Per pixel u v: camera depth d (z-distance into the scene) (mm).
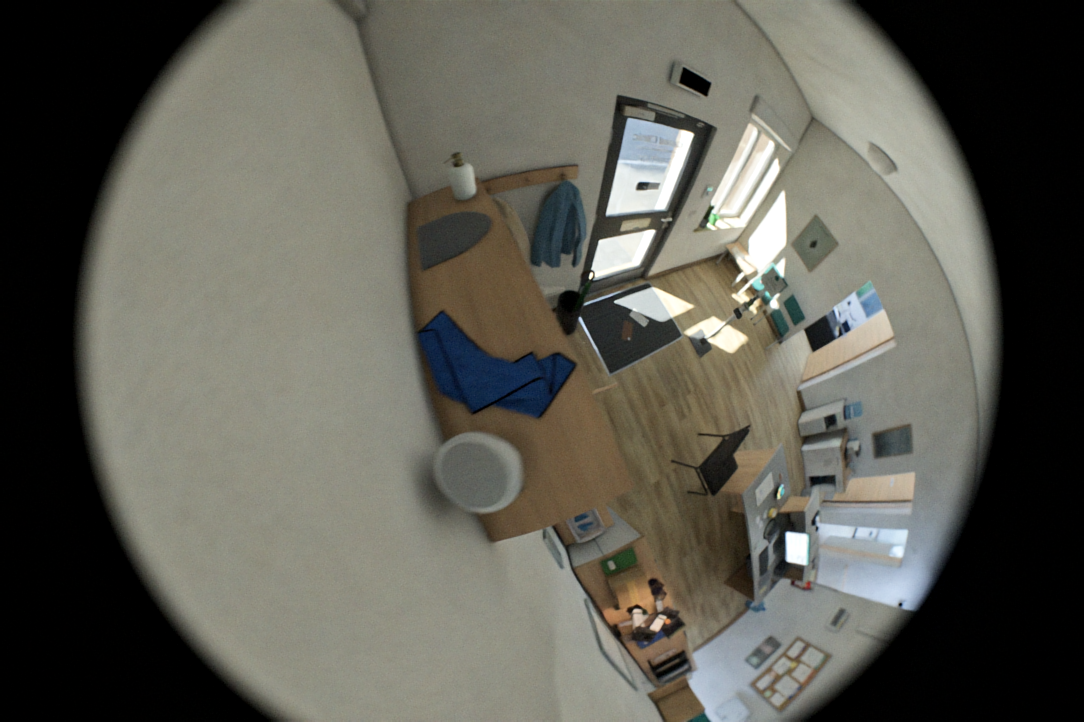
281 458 64
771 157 1086
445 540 205
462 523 279
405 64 246
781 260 1883
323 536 61
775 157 1037
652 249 2212
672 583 1204
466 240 587
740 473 1371
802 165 758
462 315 507
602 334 2413
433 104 466
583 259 1875
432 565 145
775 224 1722
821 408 1407
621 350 2345
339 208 214
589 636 288
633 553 872
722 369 2242
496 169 899
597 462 391
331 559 52
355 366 214
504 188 1007
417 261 576
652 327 2447
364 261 299
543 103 617
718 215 2137
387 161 476
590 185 1179
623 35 256
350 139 215
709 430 1974
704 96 493
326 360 160
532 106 622
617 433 2031
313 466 92
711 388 2160
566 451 401
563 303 2251
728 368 2244
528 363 450
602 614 713
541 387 435
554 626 221
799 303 1767
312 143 109
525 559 414
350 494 115
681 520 1590
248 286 62
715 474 1397
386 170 464
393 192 528
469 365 456
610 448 400
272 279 91
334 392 159
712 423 2002
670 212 1696
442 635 63
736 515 1469
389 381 291
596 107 672
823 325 1905
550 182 1083
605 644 293
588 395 441
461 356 463
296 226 120
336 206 205
